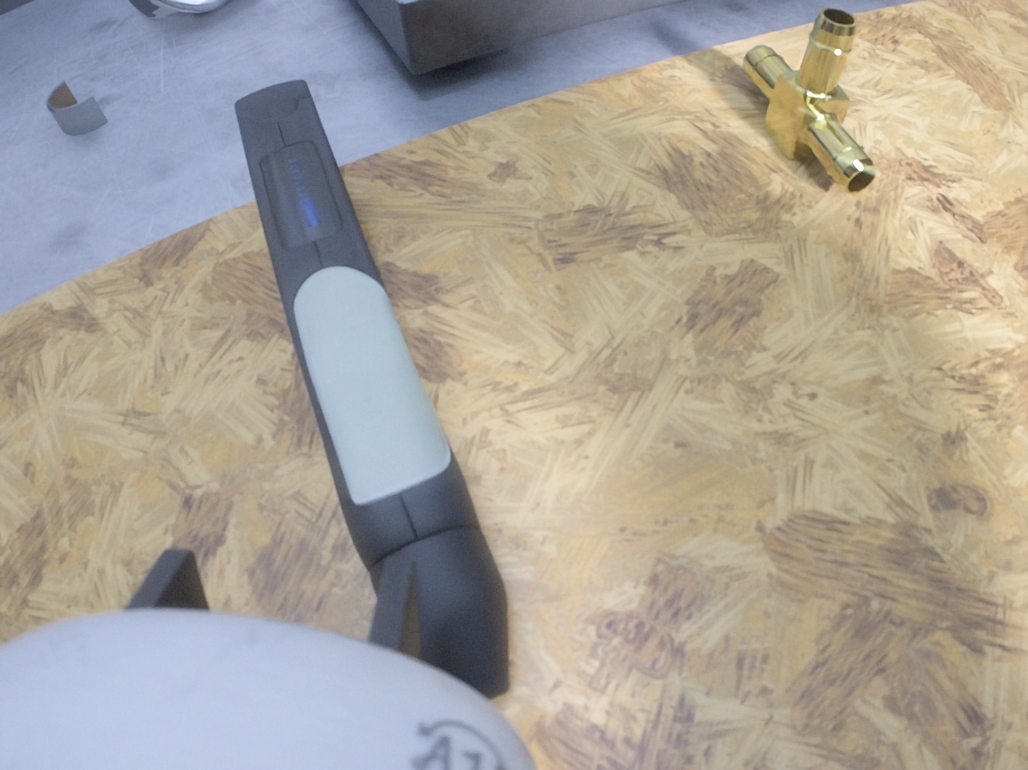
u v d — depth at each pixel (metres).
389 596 0.083
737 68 0.253
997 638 0.138
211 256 0.208
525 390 0.178
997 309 0.187
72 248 0.216
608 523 0.158
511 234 0.207
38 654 0.053
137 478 0.168
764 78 0.225
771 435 0.168
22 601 0.150
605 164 0.223
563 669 0.141
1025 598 0.142
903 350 0.180
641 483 0.163
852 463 0.163
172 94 0.263
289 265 0.161
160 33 0.295
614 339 0.185
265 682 0.052
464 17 0.224
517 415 0.174
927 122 0.236
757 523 0.156
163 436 0.174
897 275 0.195
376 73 0.260
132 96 0.266
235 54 0.276
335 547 0.157
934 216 0.208
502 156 0.227
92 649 0.053
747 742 0.131
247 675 0.052
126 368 0.186
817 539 0.153
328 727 0.050
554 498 0.162
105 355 0.189
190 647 0.054
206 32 0.291
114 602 0.150
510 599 0.149
